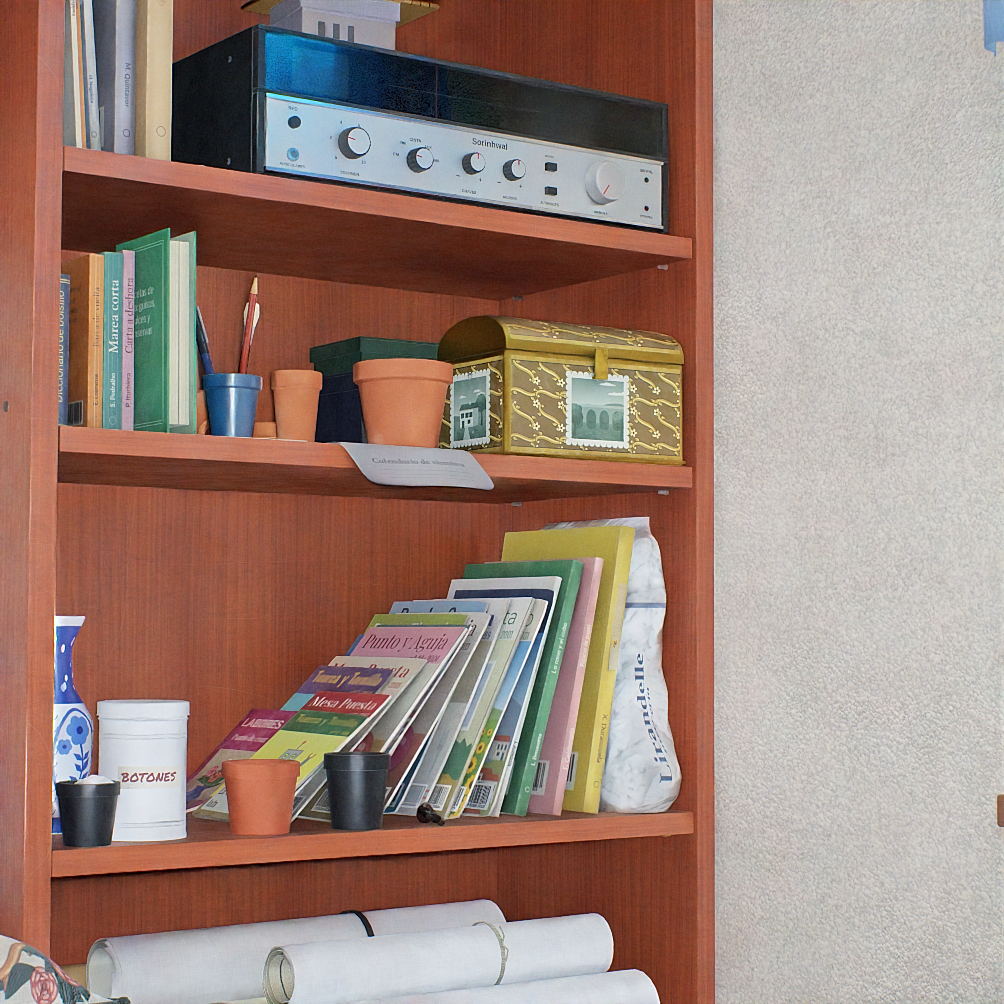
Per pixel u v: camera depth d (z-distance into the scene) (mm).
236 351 2588
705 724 2477
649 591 2488
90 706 2454
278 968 2250
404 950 2284
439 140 2327
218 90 2265
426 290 2737
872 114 2342
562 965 2401
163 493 2521
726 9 2547
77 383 2150
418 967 2284
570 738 2412
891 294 2308
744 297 2501
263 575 2596
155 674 2505
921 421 2265
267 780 2155
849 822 2330
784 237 2449
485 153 2363
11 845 2001
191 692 2531
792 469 2424
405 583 2718
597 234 2420
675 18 2549
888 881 2279
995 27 2089
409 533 2725
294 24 2426
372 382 2287
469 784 2343
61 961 2419
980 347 2202
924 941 2234
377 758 2222
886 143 2323
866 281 2340
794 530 2418
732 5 2538
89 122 2070
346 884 2646
